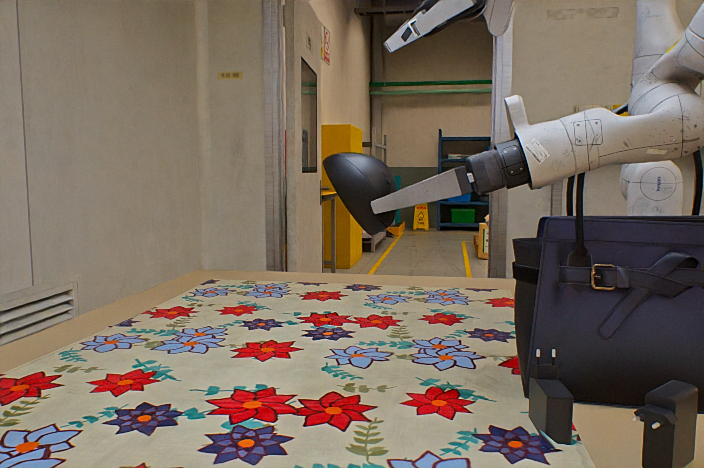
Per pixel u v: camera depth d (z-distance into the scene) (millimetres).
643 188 1043
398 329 1140
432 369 911
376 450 648
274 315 1249
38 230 1710
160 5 2397
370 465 615
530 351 793
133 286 2231
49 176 1752
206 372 883
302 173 3088
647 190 1041
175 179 2556
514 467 611
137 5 2222
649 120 640
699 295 749
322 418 731
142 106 2272
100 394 809
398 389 825
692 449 615
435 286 1566
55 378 871
